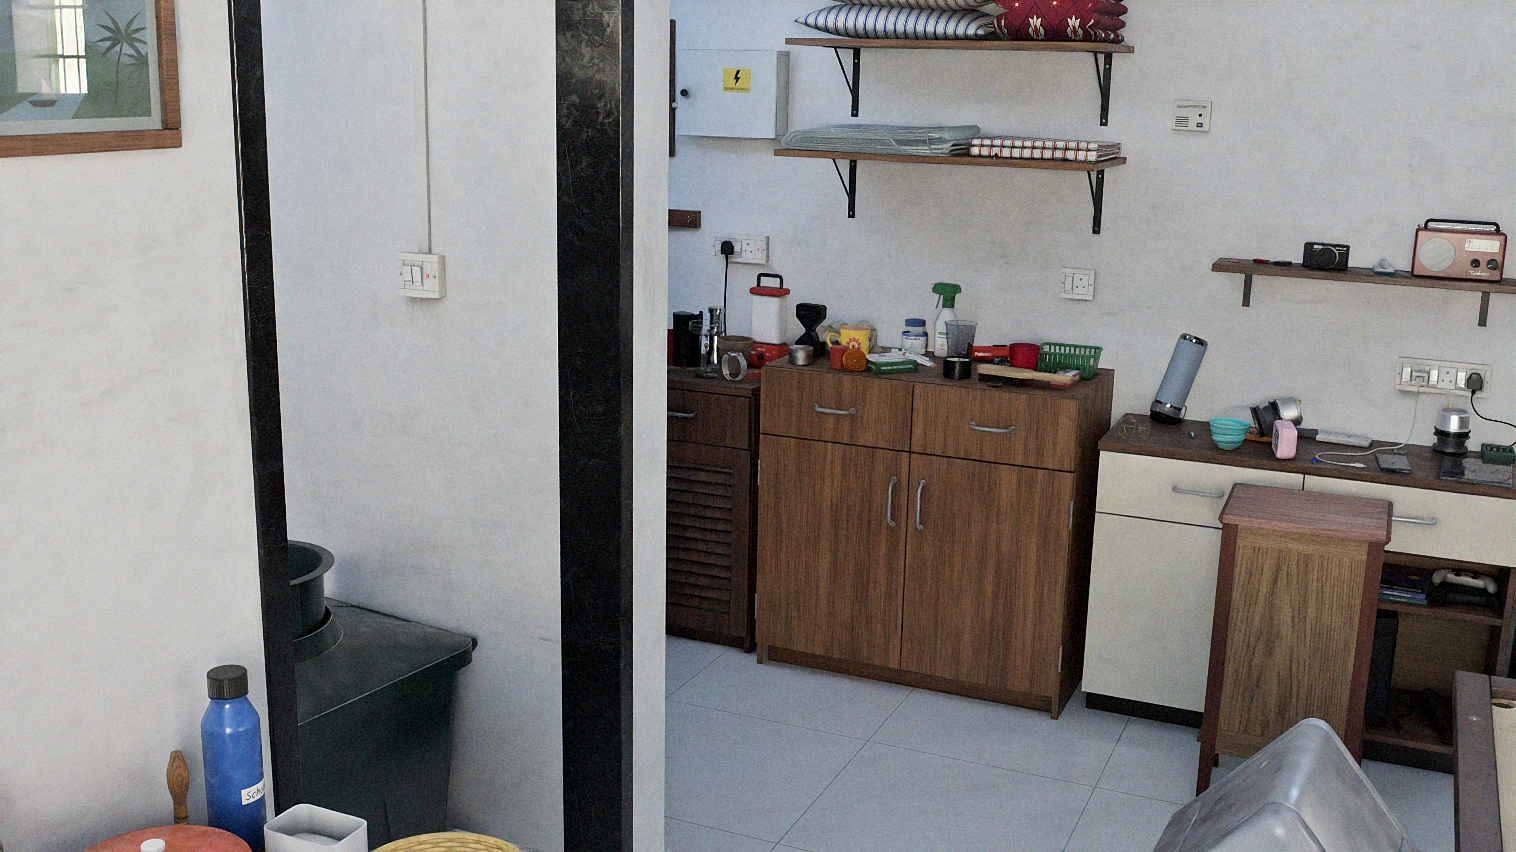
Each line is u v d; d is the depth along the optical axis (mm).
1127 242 4194
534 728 3115
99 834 1737
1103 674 4061
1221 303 4123
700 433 4394
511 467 3004
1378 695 3835
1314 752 1976
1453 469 3685
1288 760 1952
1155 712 4083
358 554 3214
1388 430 4011
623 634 2890
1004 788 3683
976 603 4088
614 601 2872
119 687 1742
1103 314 4263
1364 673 3341
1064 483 3919
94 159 1624
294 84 3032
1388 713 3947
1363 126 3884
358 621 2967
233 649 1913
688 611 4535
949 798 3627
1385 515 3416
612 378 2773
